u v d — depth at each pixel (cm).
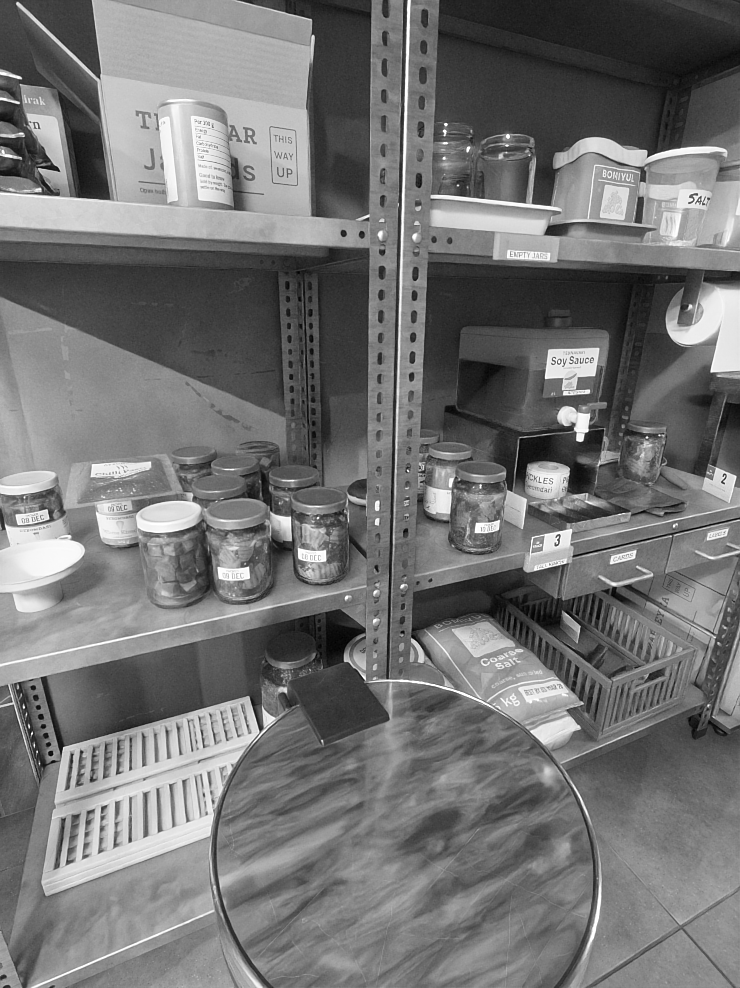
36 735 107.0
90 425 94.5
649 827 110.3
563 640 151.0
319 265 82.8
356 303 107.2
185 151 54.9
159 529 64.2
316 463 112.8
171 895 85.7
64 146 72.0
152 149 60.1
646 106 119.9
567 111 112.4
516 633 139.1
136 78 57.4
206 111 54.3
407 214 59.7
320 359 107.9
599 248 72.4
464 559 83.1
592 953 88.6
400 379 66.2
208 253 91.2
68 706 110.1
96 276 87.6
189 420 101.3
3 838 106.8
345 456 117.5
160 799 101.2
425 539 90.2
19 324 85.5
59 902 84.5
